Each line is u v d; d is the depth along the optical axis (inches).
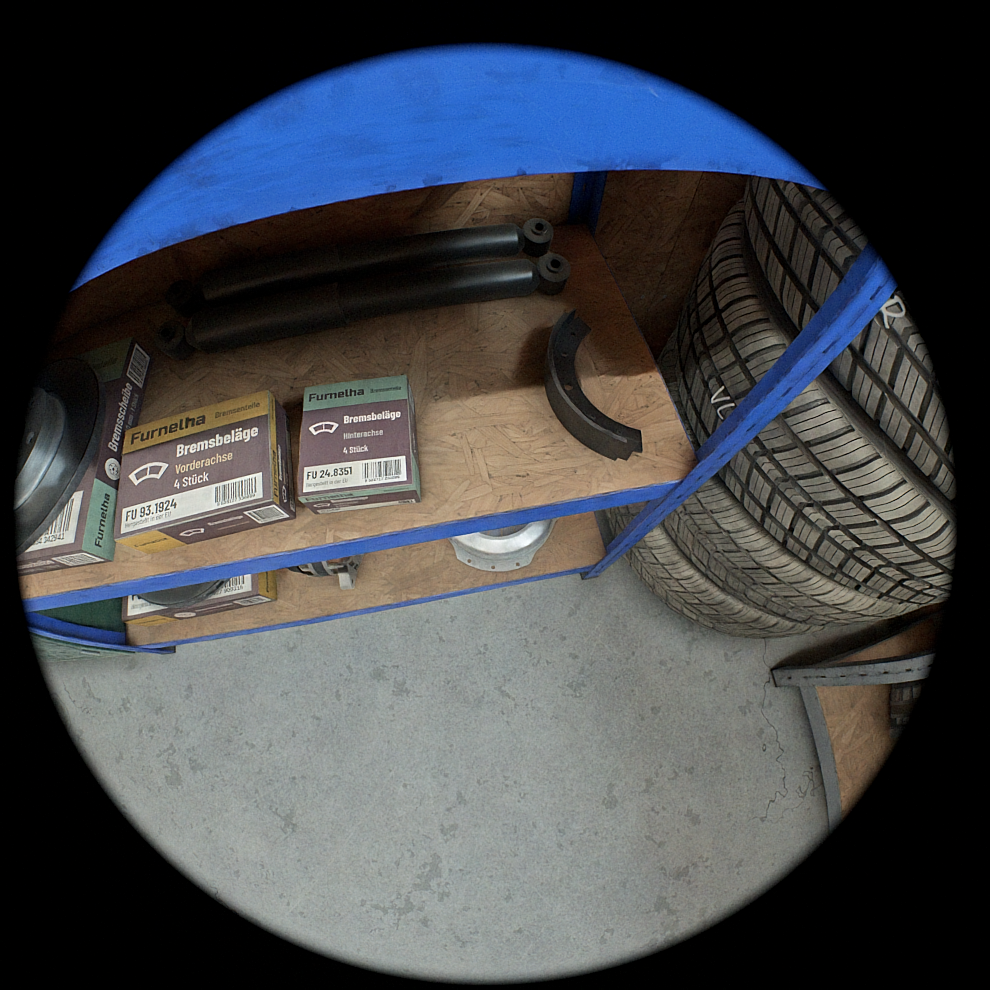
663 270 27.42
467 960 24.74
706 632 33.38
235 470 15.00
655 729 30.79
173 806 28.51
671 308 31.11
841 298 8.93
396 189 4.71
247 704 31.71
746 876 26.24
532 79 3.72
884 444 12.63
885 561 14.66
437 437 17.71
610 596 34.63
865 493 13.31
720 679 31.99
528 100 3.96
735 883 26.10
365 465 15.25
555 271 19.30
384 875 27.24
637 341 19.55
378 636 33.68
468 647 33.30
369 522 16.34
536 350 19.37
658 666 32.51
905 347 9.75
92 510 14.97
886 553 14.22
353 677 32.53
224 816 28.49
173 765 29.76
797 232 11.99
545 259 19.55
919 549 13.20
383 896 26.66
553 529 31.87
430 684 32.30
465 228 20.28
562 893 26.67
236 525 15.66
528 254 21.62
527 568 30.79
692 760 29.85
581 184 20.74
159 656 33.00
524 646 33.27
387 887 26.92
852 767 24.82
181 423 15.84
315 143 3.98
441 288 18.97
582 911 26.10
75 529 14.46
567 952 24.84
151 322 20.90
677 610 32.40
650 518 20.91
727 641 33.07
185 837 27.61
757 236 14.35
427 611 34.37
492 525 17.51
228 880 26.51
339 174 4.39
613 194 21.63
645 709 31.35
